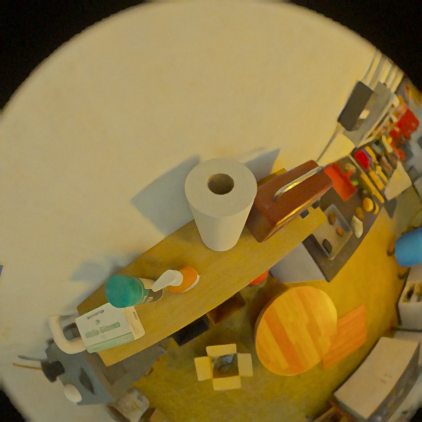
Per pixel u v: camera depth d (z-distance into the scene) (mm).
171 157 222
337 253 719
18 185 65
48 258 184
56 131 68
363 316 1366
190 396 1250
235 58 98
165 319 404
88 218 205
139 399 1094
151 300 356
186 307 412
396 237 1534
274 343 1075
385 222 1671
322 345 1045
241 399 1235
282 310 1132
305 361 1021
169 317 406
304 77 147
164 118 151
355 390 848
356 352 1275
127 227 302
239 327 1435
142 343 387
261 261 436
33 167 72
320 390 1191
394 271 1487
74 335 437
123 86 81
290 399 1198
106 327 335
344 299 1453
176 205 354
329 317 1099
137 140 158
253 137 281
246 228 458
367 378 852
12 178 51
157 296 383
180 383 1292
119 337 330
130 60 55
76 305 402
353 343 1295
